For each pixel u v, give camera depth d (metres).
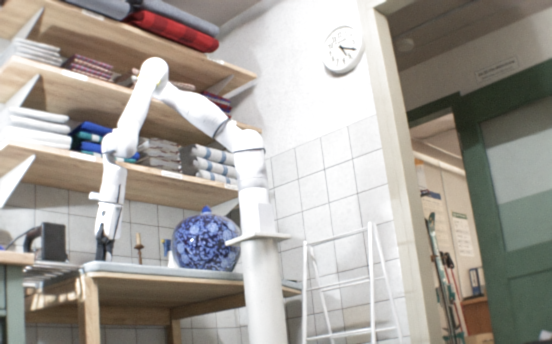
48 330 2.166
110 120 2.552
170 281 1.905
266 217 1.795
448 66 3.797
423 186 5.574
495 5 3.317
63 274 1.811
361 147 2.535
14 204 2.206
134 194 2.544
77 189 2.403
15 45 2.099
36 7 2.177
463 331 5.427
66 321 2.187
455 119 3.708
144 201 2.655
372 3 2.601
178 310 2.533
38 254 1.676
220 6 3.116
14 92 2.200
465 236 5.977
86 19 2.306
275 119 2.901
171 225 2.757
